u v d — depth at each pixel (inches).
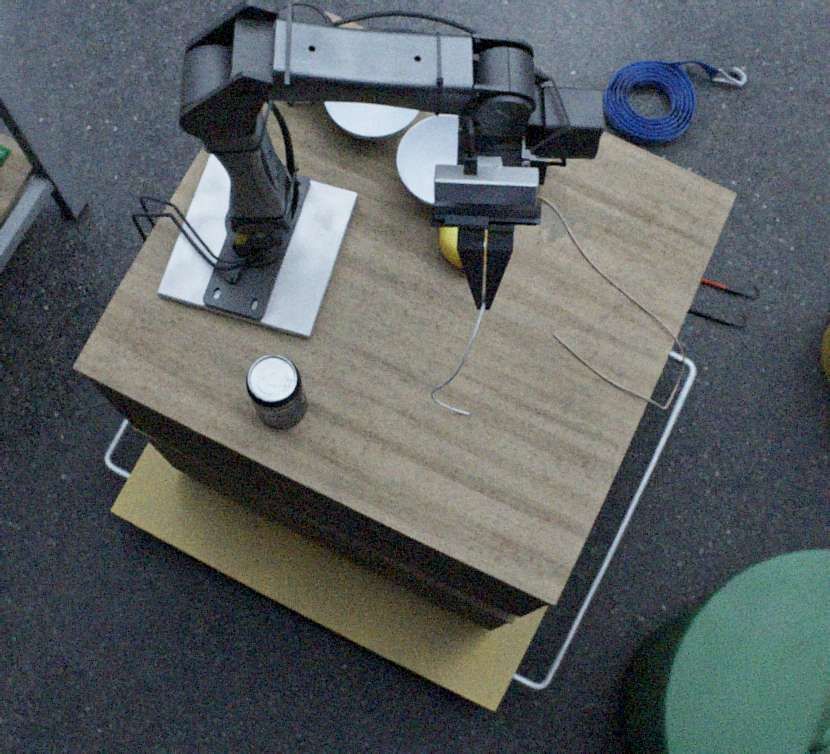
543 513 51.78
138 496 79.89
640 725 71.80
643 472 81.95
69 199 87.62
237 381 53.08
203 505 79.85
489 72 38.55
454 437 52.62
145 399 52.75
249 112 38.75
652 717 67.02
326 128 56.62
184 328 53.70
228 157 42.61
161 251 54.70
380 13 41.26
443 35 38.60
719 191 56.24
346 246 54.96
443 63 38.24
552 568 51.12
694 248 55.38
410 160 55.02
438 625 78.04
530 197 39.38
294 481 52.17
